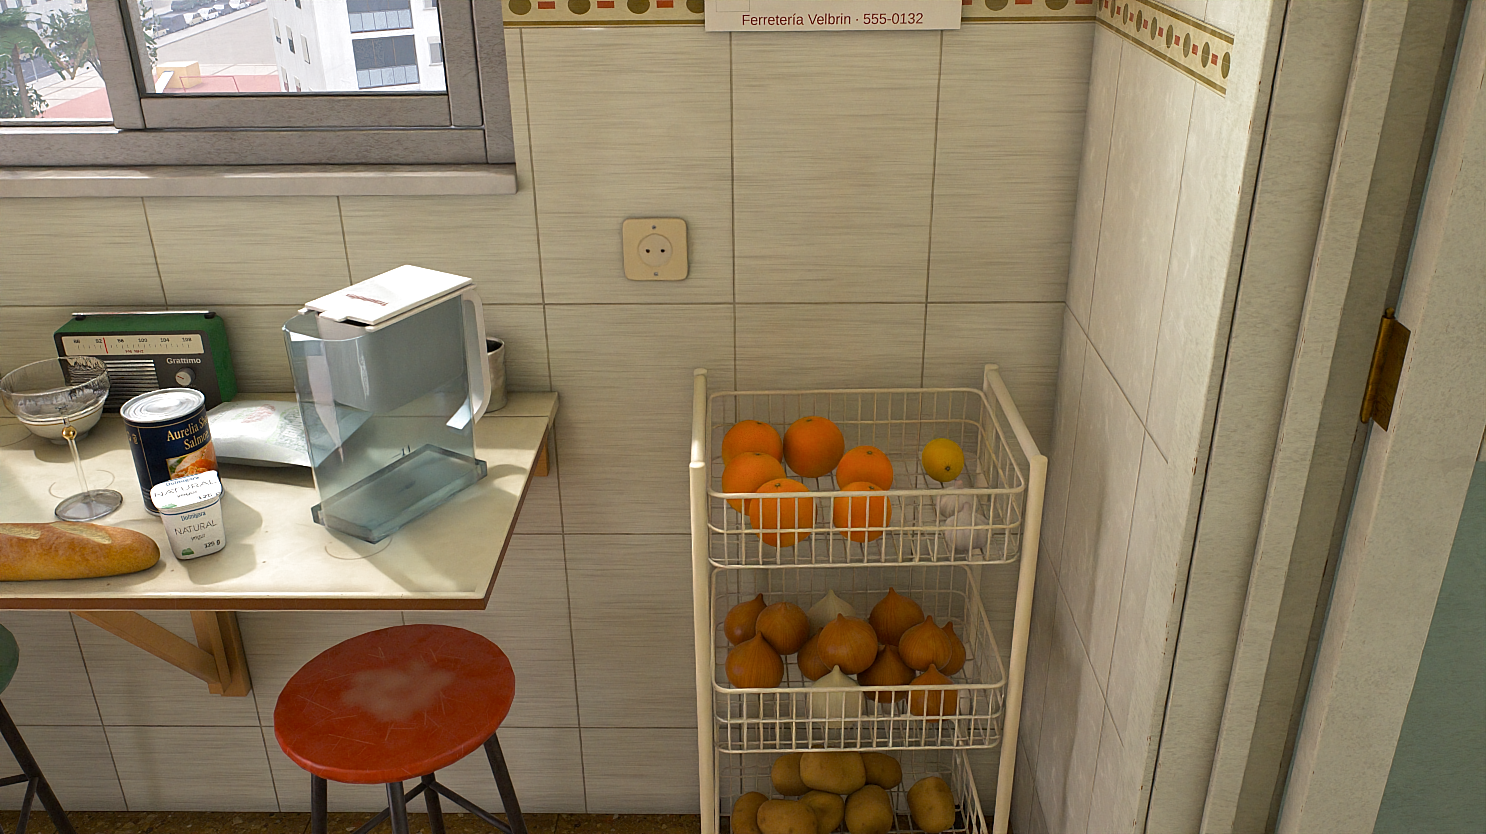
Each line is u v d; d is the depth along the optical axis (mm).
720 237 1563
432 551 1293
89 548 1237
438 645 1644
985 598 1790
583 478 1717
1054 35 1449
